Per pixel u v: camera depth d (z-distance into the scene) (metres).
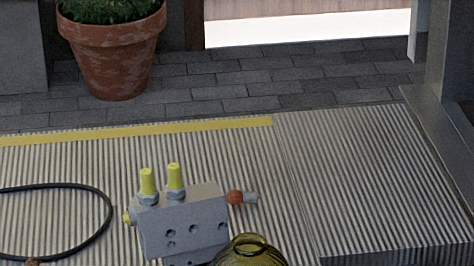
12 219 1.354
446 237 1.308
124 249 1.295
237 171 1.455
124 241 1.310
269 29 3.905
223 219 1.224
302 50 3.738
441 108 1.609
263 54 3.712
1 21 3.311
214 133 1.550
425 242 1.300
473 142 1.516
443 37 1.577
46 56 3.490
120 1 3.133
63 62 3.676
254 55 3.705
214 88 3.482
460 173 1.441
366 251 1.285
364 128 1.558
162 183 1.429
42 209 1.375
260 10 3.971
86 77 3.382
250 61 3.662
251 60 3.669
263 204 1.381
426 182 1.423
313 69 3.601
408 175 1.440
